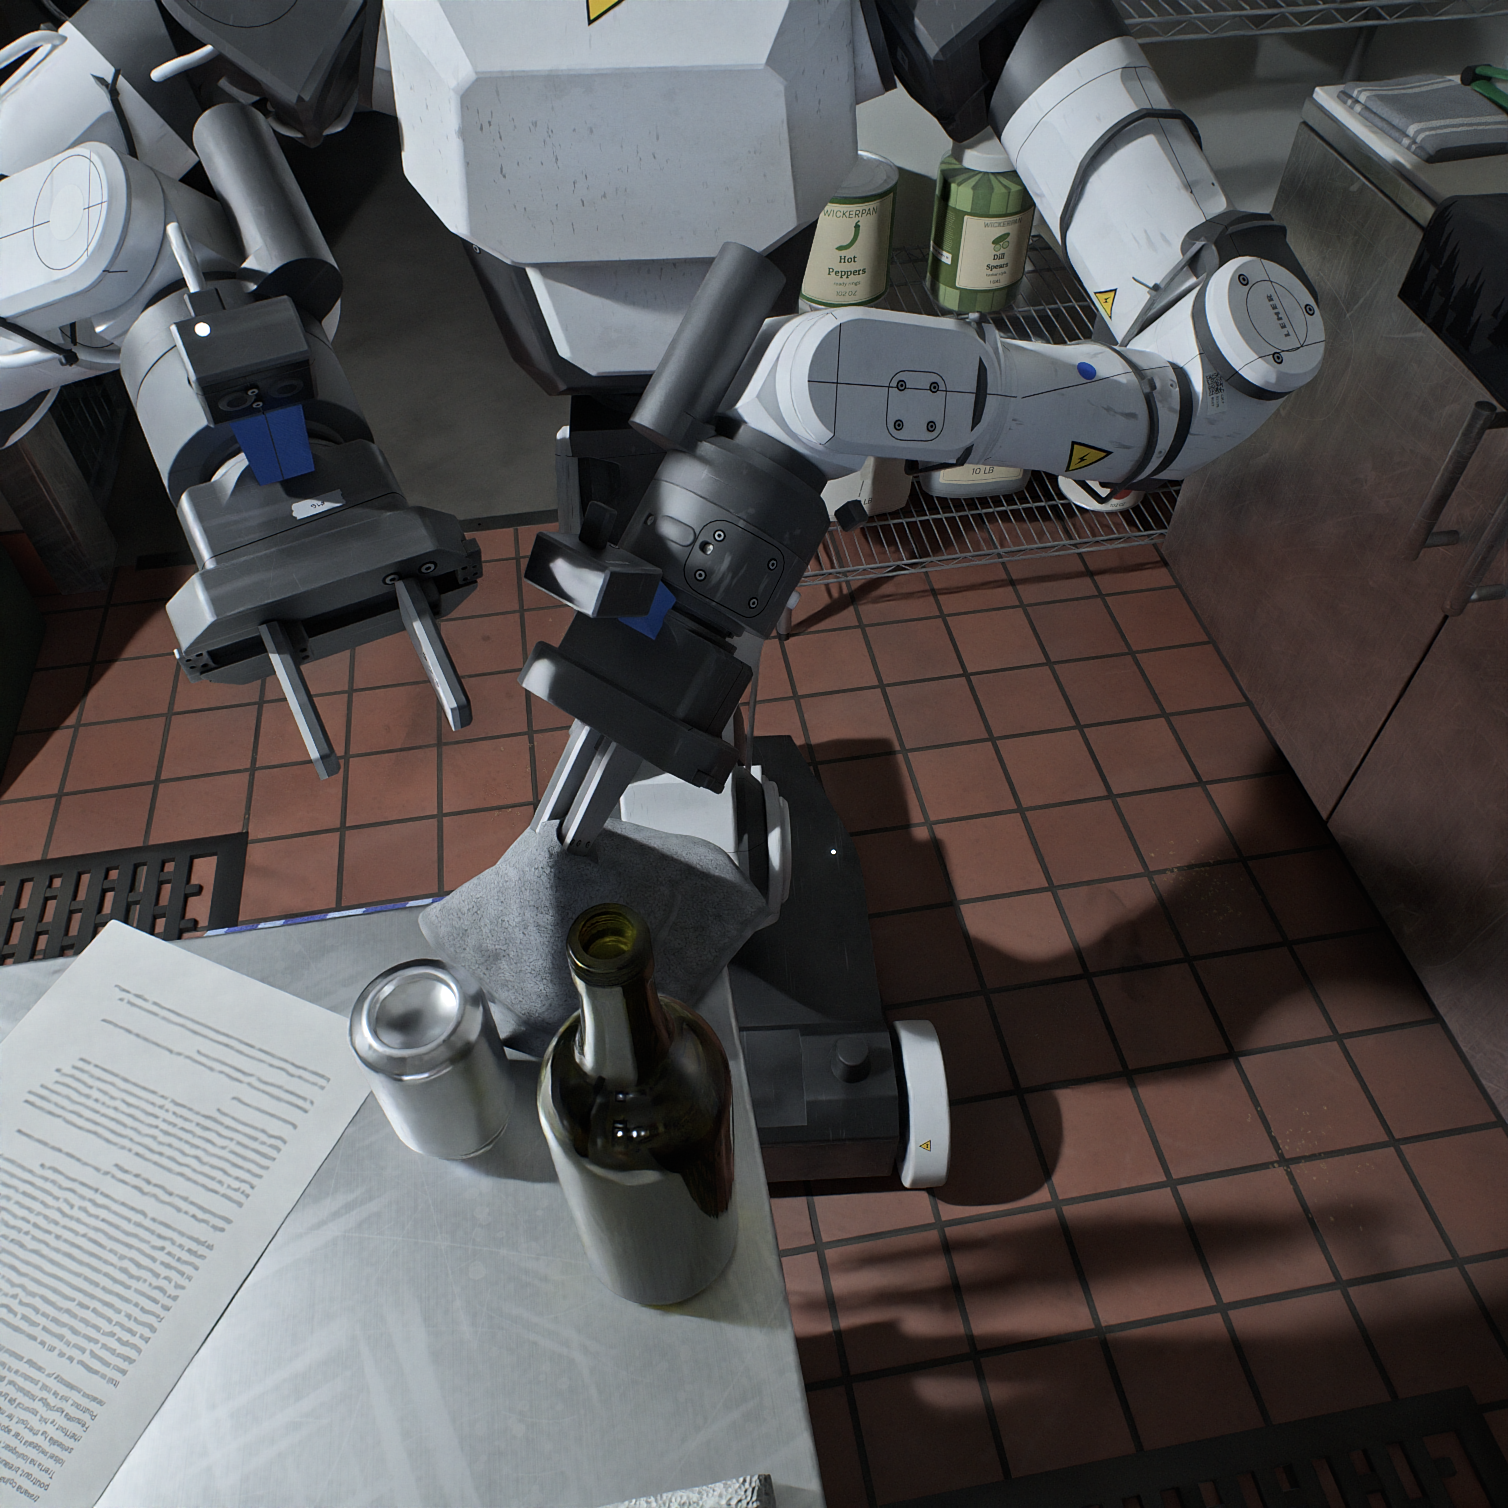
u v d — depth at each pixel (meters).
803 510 0.569
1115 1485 1.311
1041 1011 1.693
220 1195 0.629
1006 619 2.208
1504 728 1.356
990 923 1.788
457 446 2.566
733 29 0.654
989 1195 1.527
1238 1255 1.477
